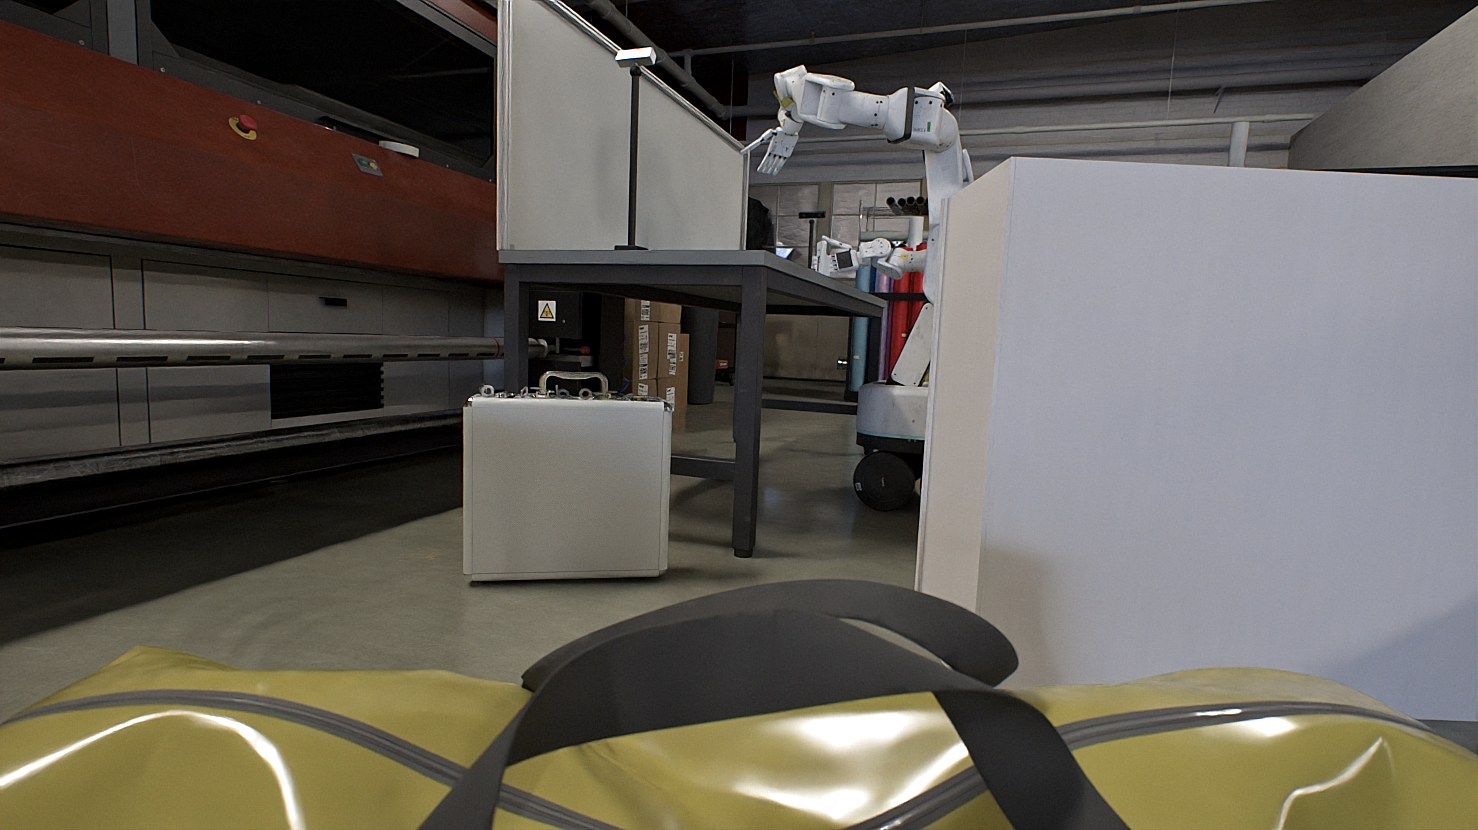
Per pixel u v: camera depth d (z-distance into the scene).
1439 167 3.235
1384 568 1.009
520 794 0.331
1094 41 7.700
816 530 1.925
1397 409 0.985
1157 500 0.995
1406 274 0.965
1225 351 0.974
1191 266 0.961
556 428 1.395
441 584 1.406
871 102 1.971
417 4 2.390
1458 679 1.028
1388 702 1.030
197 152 1.541
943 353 1.217
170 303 1.758
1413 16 6.831
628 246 1.684
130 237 1.559
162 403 1.758
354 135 2.196
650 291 2.466
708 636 0.290
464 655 1.107
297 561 1.503
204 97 1.640
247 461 1.805
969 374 1.076
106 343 1.268
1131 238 0.956
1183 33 7.435
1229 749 0.316
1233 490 0.995
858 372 6.047
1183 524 0.999
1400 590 1.013
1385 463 0.993
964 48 7.653
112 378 1.653
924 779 0.352
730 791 0.386
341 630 1.178
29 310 1.501
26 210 1.281
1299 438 0.988
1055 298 0.964
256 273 1.958
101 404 1.636
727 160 3.180
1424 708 1.032
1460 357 0.978
